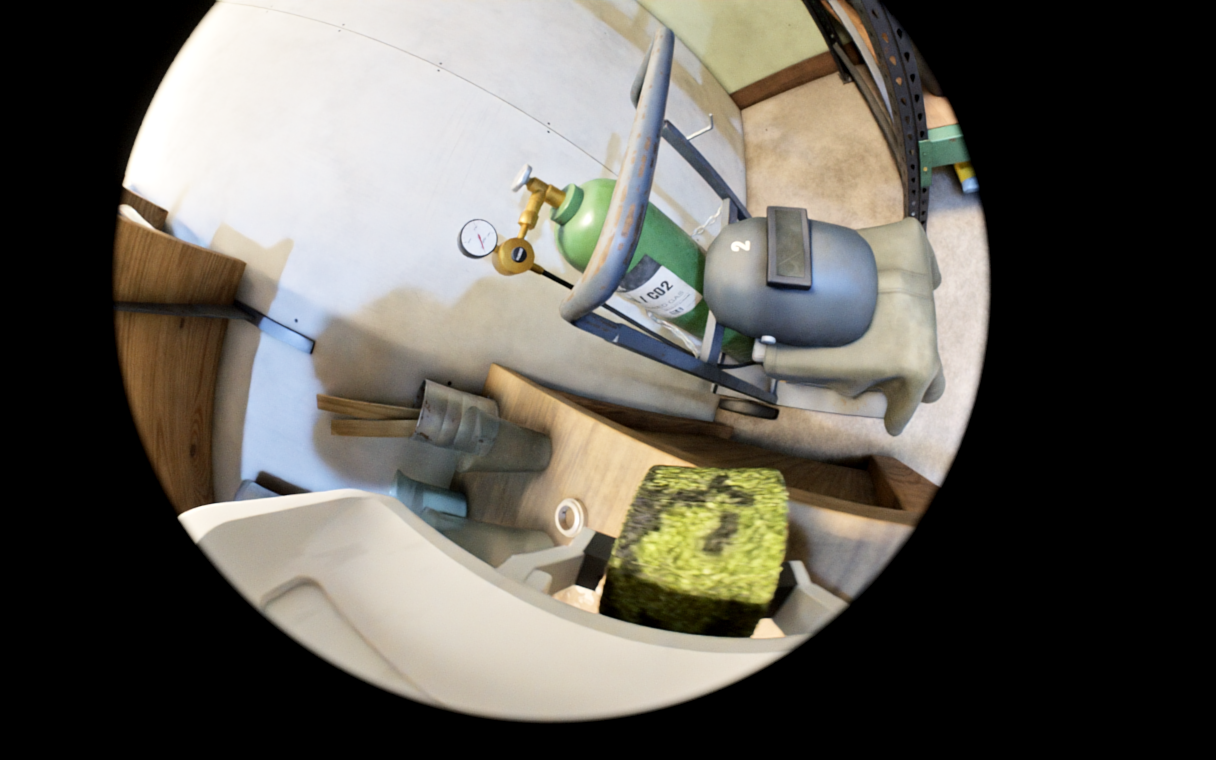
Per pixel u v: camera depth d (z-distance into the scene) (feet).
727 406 2.392
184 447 0.460
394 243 1.519
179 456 0.399
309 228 1.265
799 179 2.972
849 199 2.217
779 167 3.331
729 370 2.690
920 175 0.841
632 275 1.498
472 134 1.776
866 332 0.919
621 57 2.635
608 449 0.719
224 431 0.836
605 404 1.943
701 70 3.709
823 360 1.131
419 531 0.173
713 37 3.214
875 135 1.830
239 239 1.020
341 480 1.207
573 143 2.177
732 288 1.227
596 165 2.274
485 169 1.812
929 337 0.553
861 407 1.316
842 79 2.246
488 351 1.755
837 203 2.375
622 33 2.733
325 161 1.303
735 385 1.582
